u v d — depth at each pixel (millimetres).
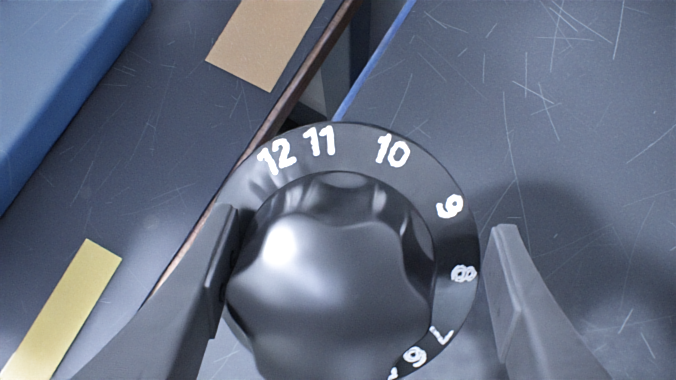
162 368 84
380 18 621
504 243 112
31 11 325
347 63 577
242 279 100
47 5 325
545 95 233
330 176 117
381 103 236
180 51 354
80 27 321
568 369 86
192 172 336
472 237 122
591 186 225
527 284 102
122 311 320
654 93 232
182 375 89
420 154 120
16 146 312
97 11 323
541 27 240
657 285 215
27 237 332
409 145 120
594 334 212
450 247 120
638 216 221
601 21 240
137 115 346
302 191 109
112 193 336
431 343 126
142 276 324
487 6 243
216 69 350
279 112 347
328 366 99
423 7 244
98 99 349
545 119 231
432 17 243
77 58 320
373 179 117
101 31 325
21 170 325
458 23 242
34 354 315
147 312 92
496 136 230
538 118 231
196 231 332
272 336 99
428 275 108
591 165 226
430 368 212
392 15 601
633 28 238
